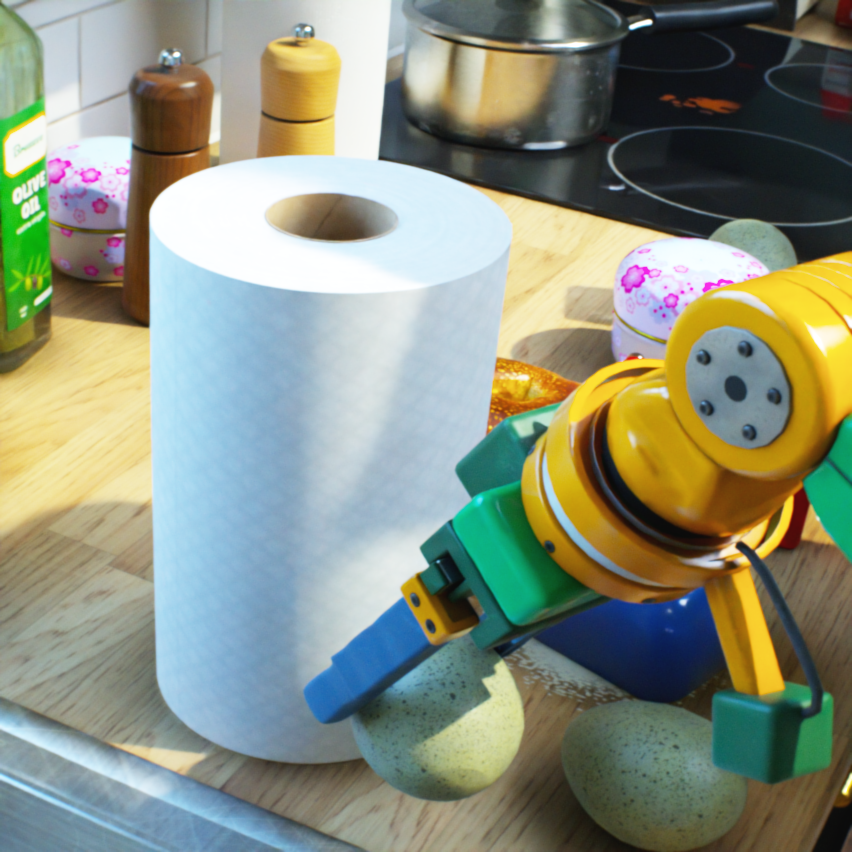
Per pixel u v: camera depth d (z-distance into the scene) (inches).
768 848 23.74
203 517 22.45
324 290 19.84
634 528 16.20
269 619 22.97
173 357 21.46
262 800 23.91
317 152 37.57
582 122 48.68
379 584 22.83
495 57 46.69
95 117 42.20
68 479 31.20
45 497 30.58
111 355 35.73
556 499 16.61
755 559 16.03
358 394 20.76
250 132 42.03
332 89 36.91
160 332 21.63
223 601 23.09
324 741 24.41
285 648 23.25
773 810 24.49
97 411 33.55
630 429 15.77
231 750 24.83
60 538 29.44
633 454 15.72
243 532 22.20
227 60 41.64
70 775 23.87
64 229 37.97
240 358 20.60
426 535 22.82
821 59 60.47
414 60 48.61
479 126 48.05
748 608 16.34
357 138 42.53
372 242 21.23
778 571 30.30
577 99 48.01
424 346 20.73
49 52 39.39
